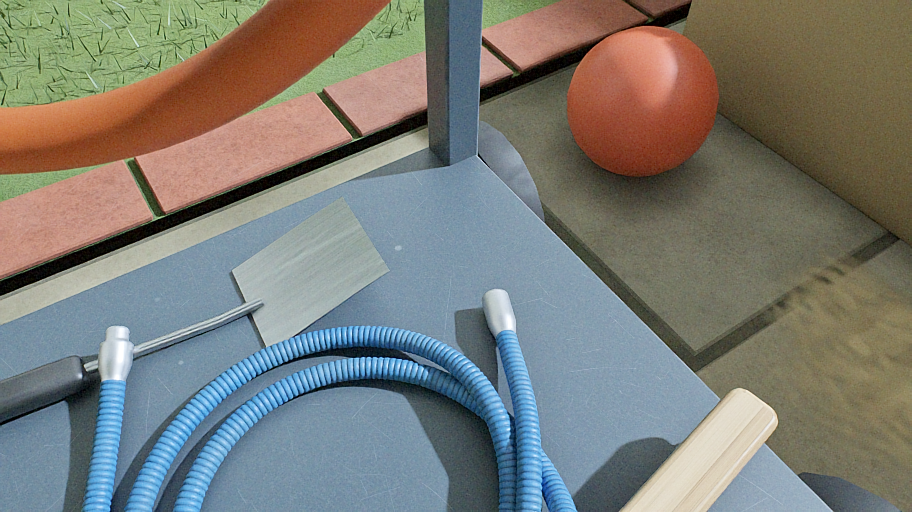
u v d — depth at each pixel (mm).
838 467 543
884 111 654
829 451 552
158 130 119
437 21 462
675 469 345
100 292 467
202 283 472
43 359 433
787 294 653
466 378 399
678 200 730
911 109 633
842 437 560
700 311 638
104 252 760
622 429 405
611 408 413
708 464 347
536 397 418
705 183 746
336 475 386
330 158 860
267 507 375
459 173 544
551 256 489
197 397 402
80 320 452
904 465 545
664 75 645
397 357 435
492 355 436
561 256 489
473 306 461
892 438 558
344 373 415
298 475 386
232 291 468
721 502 378
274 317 446
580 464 391
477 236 501
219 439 385
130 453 394
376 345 429
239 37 110
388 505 376
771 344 615
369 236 500
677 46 658
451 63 478
